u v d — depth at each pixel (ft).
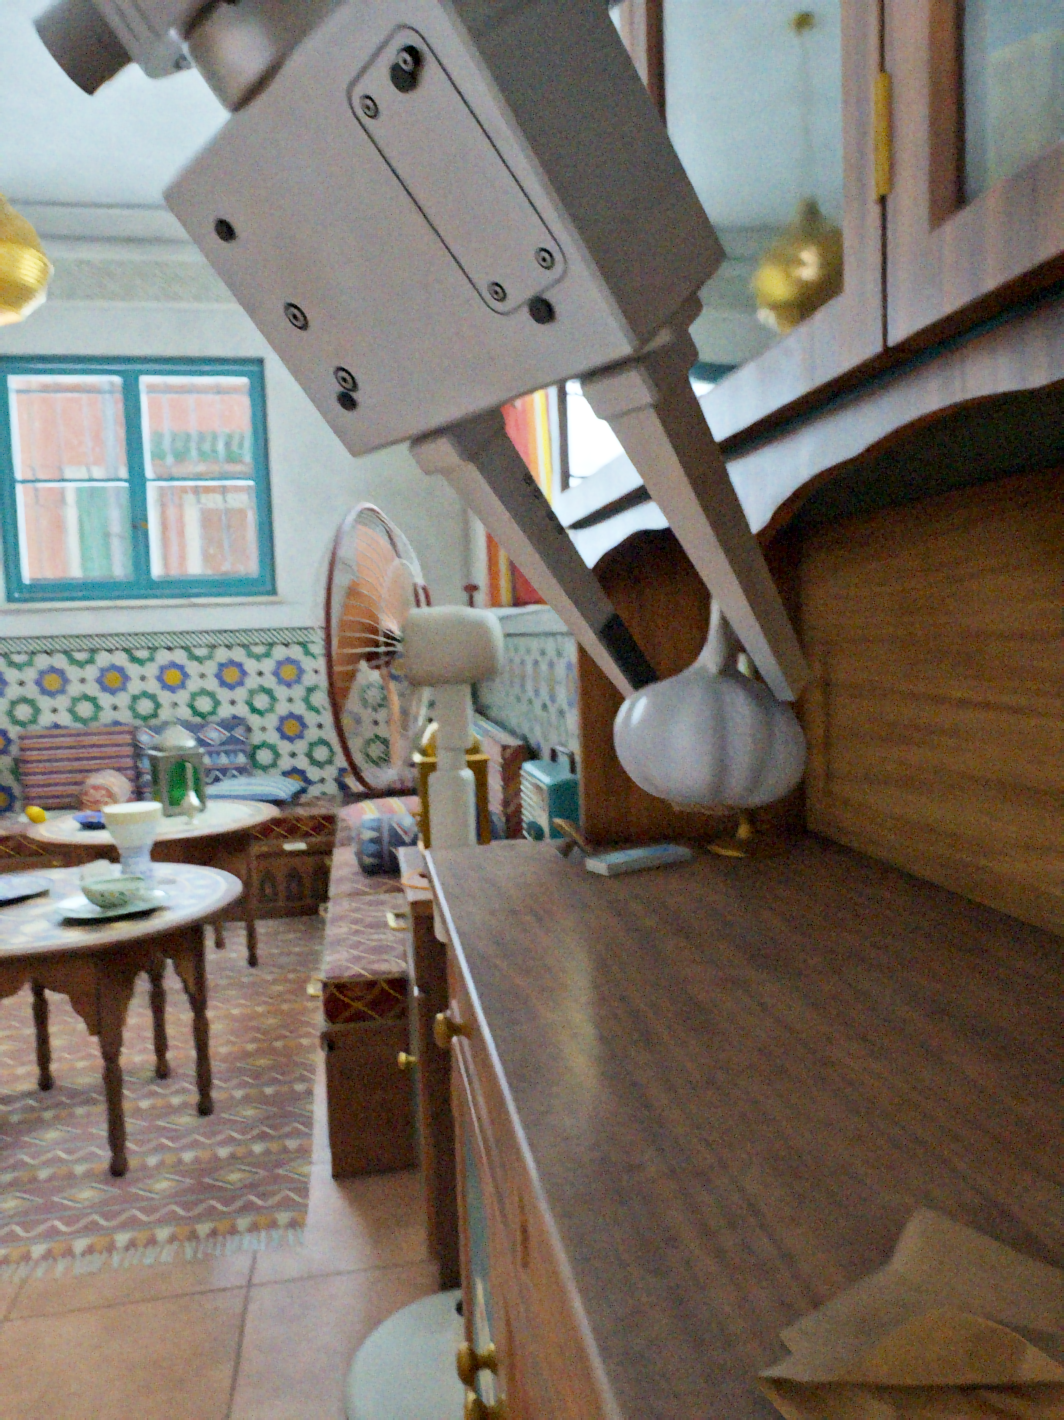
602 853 3.831
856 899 3.068
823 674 3.917
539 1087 1.874
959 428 2.031
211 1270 6.095
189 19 0.724
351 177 0.781
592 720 3.958
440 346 0.860
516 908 3.105
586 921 2.938
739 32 2.203
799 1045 2.019
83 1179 7.159
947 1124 1.682
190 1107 8.219
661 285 0.764
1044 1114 1.704
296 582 15.654
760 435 2.106
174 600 15.281
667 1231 1.411
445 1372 4.949
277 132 0.791
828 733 3.899
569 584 1.107
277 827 13.729
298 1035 9.642
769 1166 1.571
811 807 4.079
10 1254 6.301
